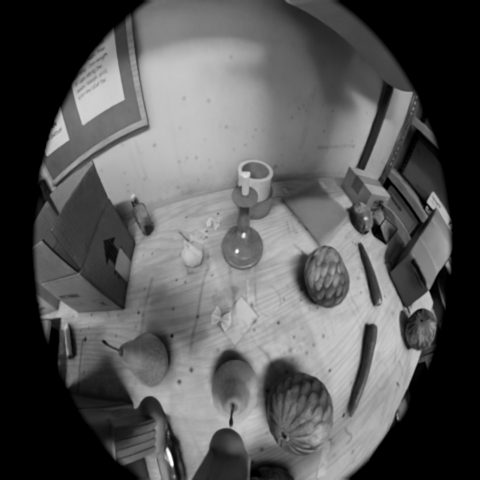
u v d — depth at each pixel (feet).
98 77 0.367
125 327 0.690
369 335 0.648
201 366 0.652
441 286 0.996
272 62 0.772
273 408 0.419
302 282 0.940
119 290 0.734
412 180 1.990
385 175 2.130
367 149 1.534
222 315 0.813
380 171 2.177
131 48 0.383
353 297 0.866
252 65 0.769
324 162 1.643
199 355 0.682
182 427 0.458
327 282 0.656
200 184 1.362
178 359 0.656
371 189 1.219
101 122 0.576
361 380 0.514
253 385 0.484
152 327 0.727
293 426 0.333
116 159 0.839
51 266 0.273
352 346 0.681
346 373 0.597
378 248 1.133
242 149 1.260
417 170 1.746
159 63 0.562
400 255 1.031
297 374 0.509
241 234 0.942
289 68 0.818
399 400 0.361
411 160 1.868
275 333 0.765
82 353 0.491
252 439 0.455
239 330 0.772
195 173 1.264
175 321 0.768
